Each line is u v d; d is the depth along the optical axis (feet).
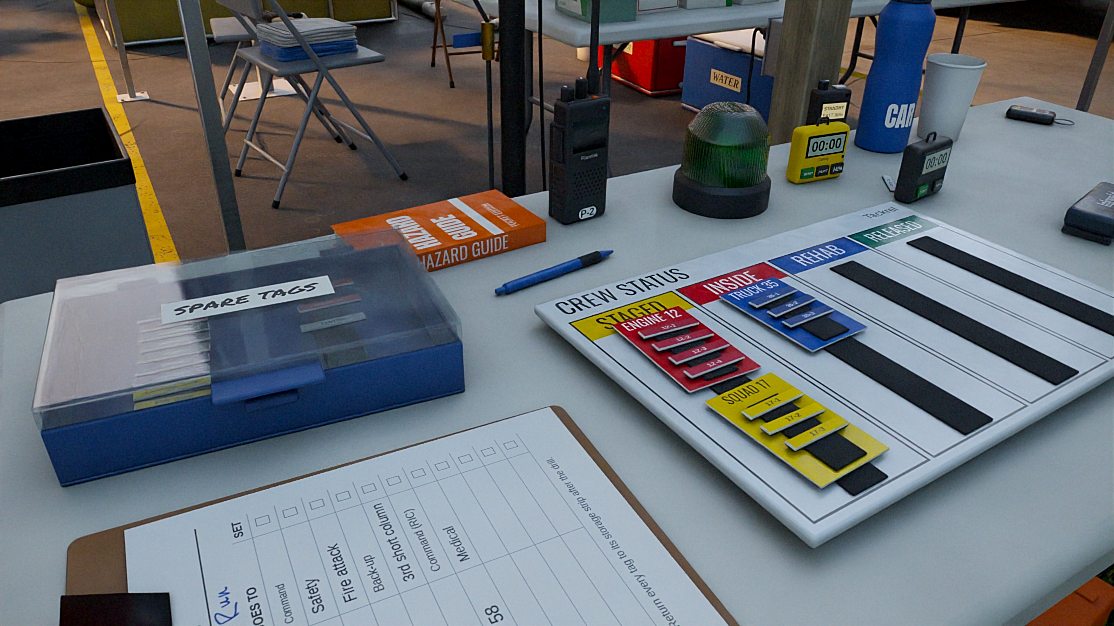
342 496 1.630
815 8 4.821
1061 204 3.090
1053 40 18.041
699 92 12.248
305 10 17.383
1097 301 2.276
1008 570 1.503
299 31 8.748
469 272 2.525
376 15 18.192
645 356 1.999
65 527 1.564
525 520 1.579
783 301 2.200
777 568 1.504
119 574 1.453
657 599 1.417
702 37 11.889
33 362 2.058
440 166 10.309
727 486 1.696
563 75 14.460
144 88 13.418
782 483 1.605
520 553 1.506
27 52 15.682
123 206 4.994
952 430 1.758
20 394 1.938
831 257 2.497
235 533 1.537
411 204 9.217
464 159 10.548
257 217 8.847
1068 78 14.945
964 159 3.525
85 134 5.848
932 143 3.004
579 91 2.663
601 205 2.892
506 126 4.593
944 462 1.665
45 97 12.912
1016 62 16.009
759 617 1.407
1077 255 2.696
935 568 1.506
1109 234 2.745
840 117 3.450
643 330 2.038
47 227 4.814
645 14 6.446
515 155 4.674
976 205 3.065
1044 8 21.877
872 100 3.502
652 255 2.647
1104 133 3.901
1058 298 2.274
